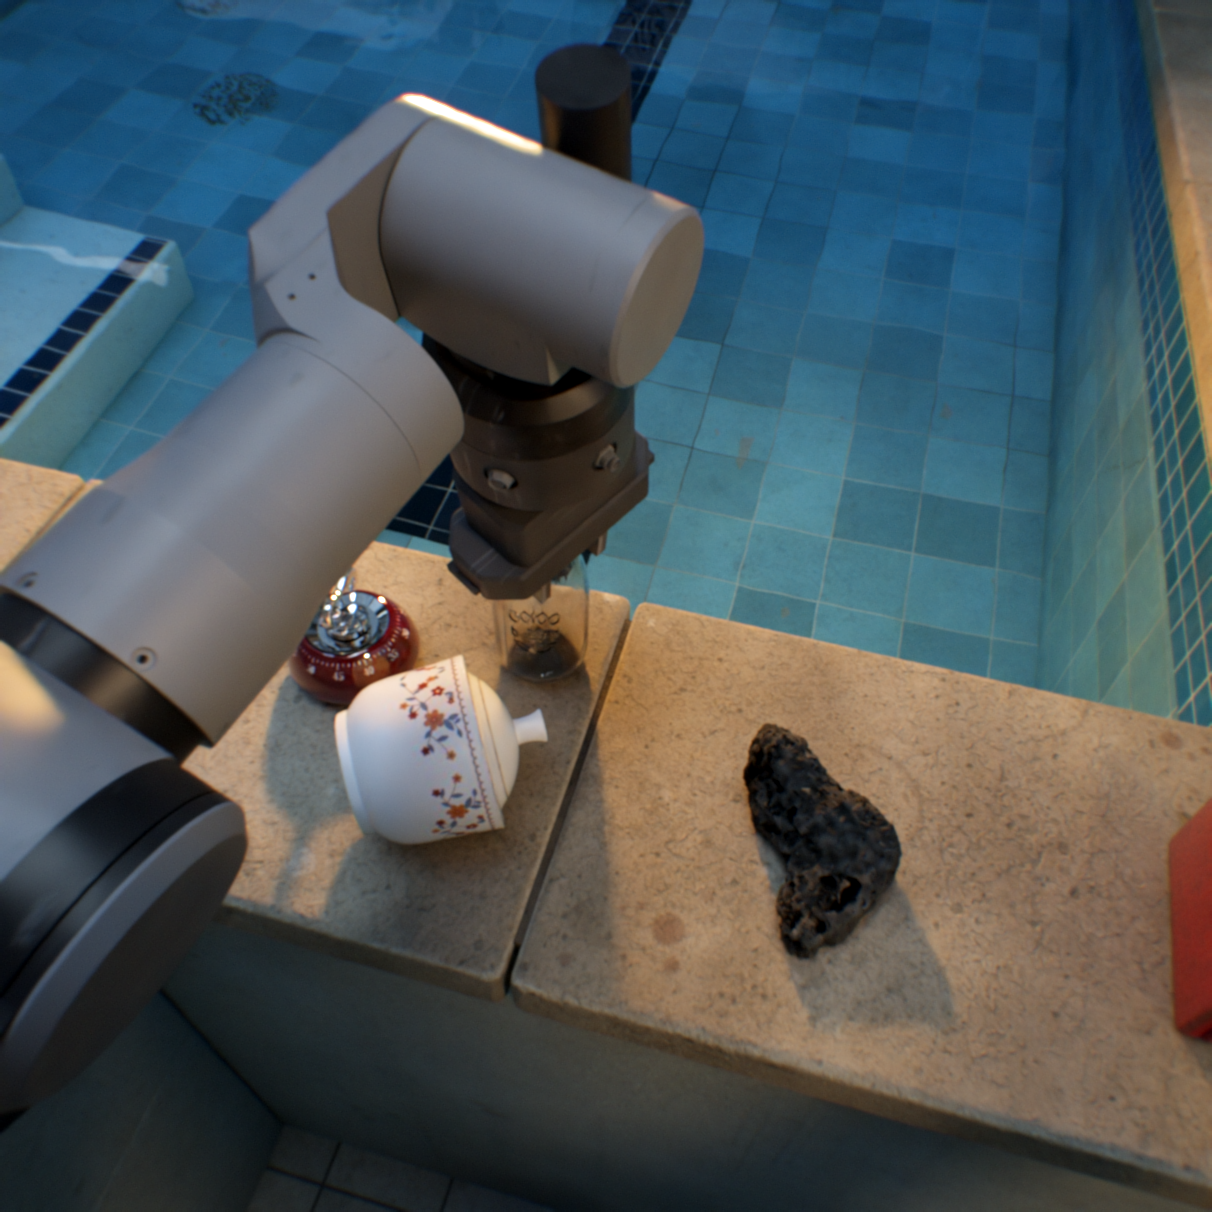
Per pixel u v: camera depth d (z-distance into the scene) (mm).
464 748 540
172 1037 934
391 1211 1219
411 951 566
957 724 672
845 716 674
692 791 634
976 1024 547
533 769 641
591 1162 962
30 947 190
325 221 322
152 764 226
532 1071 773
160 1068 925
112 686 251
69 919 193
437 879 592
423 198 340
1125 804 637
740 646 710
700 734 662
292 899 582
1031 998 557
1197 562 942
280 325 302
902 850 612
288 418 284
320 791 627
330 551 293
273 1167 1245
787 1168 788
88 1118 825
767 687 688
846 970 564
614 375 347
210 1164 1080
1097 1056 538
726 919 581
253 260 316
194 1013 934
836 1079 532
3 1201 739
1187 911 567
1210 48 1417
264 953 725
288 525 280
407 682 565
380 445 298
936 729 669
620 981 557
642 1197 1023
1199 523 958
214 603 263
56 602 249
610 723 666
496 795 554
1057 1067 534
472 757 540
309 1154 1256
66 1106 790
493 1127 961
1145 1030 547
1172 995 560
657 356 374
